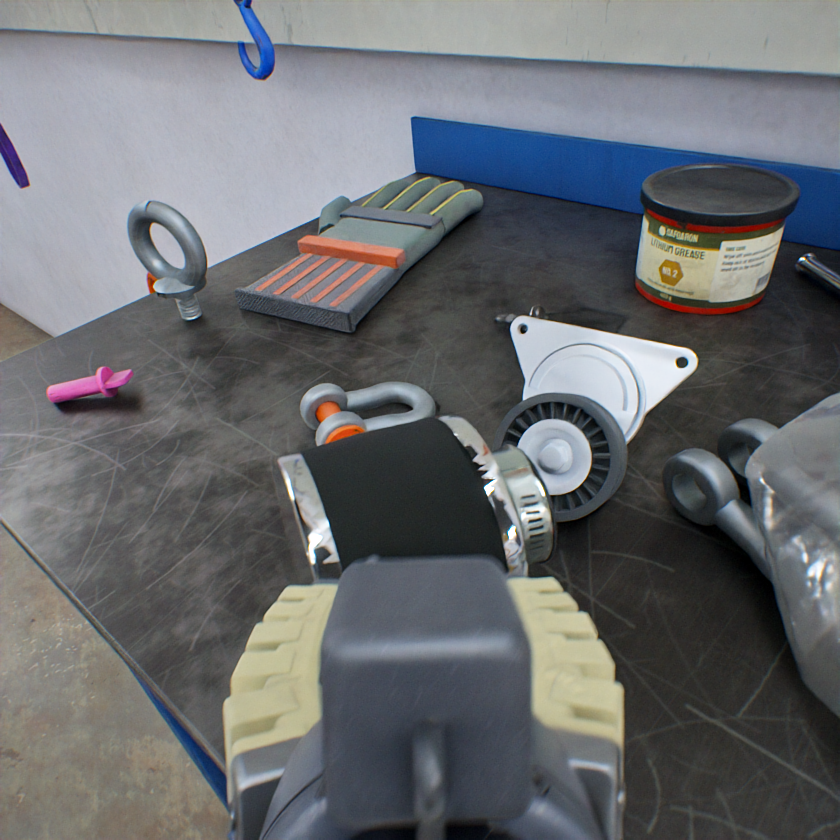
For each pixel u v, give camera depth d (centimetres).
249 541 31.5
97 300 176.0
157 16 85.6
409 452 22.1
